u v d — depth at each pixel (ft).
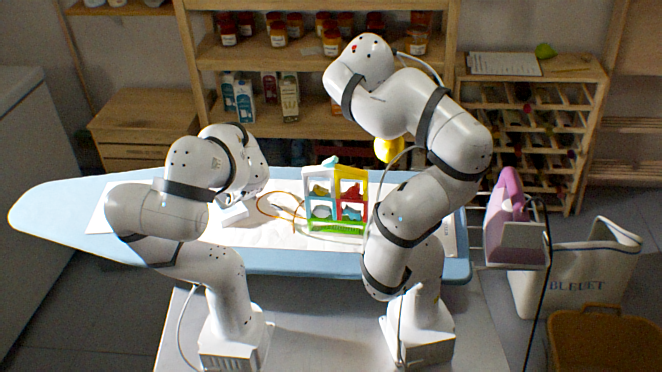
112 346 7.080
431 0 6.594
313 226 4.182
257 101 8.668
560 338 6.392
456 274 3.794
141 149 8.211
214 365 3.561
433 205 2.637
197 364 3.717
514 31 7.806
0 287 6.738
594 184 9.255
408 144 9.181
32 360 6.961
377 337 3.829
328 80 2.900
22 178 7.068
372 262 2.943
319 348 3.777
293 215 4.000
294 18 7.673
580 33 7.718
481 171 2.637
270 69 7.418
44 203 4.613
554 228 8.475
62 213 4.498
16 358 6.995
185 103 8.446
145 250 3.115
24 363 6.931
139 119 8.119
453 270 3.825
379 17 7.579
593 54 7.747
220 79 8.128
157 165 8.368
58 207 4.563
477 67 7.540
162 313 7.474
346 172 3.733
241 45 7.764
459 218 4.249
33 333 7.297
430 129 2.627
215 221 4.328
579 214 8.705
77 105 9.450
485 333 3.818
